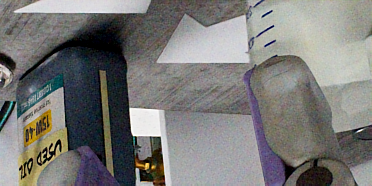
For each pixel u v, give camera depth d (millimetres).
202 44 652
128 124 629
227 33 636
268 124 143
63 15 576
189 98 783
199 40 644
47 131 623
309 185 126
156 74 711
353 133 649
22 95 673
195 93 771
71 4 558
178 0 573
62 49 626
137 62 678
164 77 720
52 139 614
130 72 699
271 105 147
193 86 751
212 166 852
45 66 639
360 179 828
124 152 616
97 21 592
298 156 133
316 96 152
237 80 748
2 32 593
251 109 153
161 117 852
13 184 2545
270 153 138
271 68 154
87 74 620
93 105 613
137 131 1132
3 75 657
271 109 146
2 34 596
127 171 612
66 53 621
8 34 598
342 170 125
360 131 642
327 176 125
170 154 834
